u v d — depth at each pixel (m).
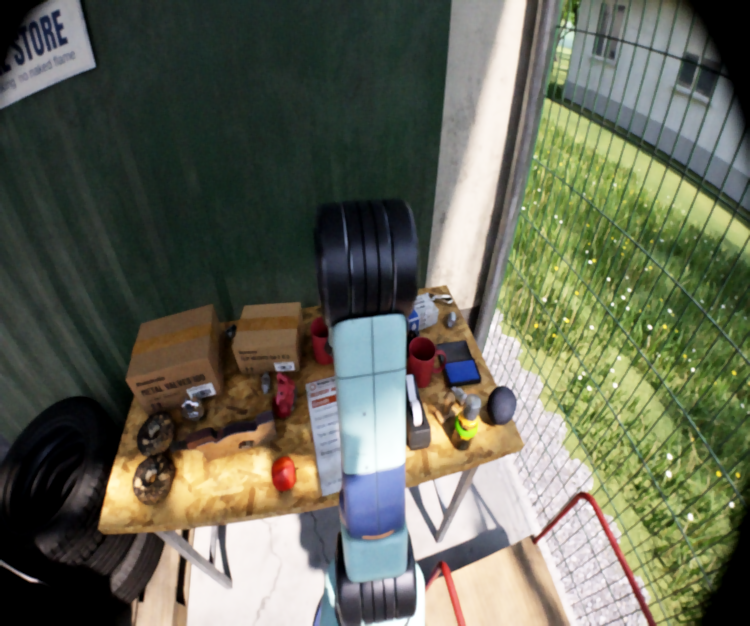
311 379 0.936
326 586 0.575
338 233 0.263
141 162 0.843
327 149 0.965
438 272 1.454
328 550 1.305
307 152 0.962
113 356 1.223
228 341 1.038
